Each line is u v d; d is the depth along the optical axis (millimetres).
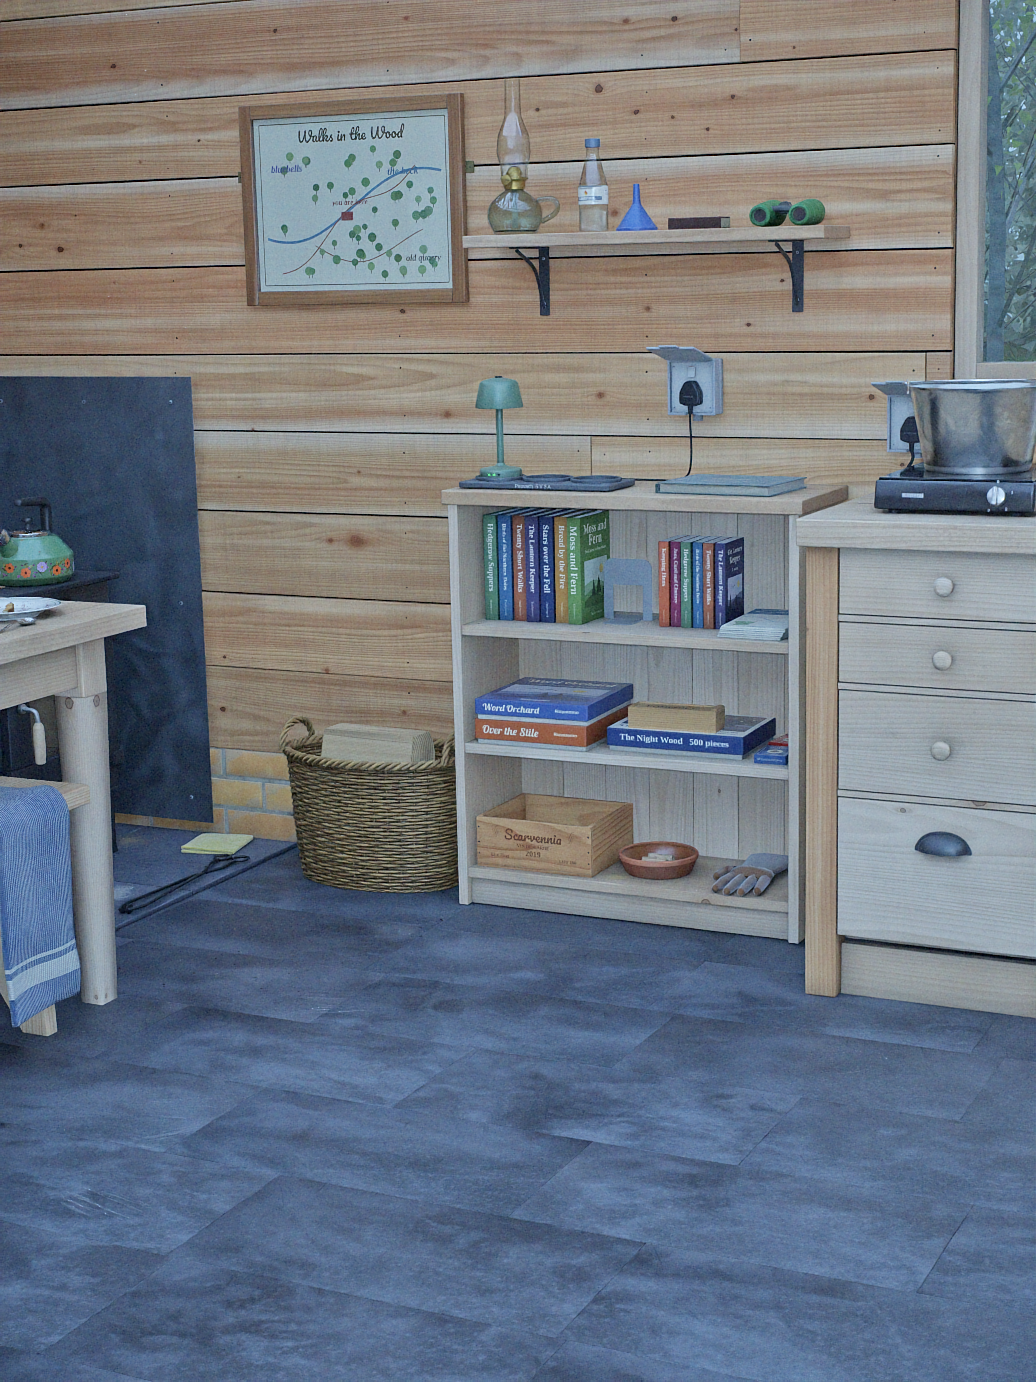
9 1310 2923
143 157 5087
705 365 4523
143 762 5363
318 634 5113
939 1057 3767
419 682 5017
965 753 3886
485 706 4624
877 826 3983
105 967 4137
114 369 5230
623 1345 2789
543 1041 3889
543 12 4591
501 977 4245
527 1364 2747
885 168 4335
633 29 4512
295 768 5001
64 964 3925
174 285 5115
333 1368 2748
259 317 5030
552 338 4718
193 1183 3317
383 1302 2921
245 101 4941
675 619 4519
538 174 4661
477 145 4711
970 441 3949
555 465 4768
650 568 4585
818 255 4428
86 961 4134
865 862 4006
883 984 4066
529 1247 3074
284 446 5061
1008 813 3871
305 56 4855
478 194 4731
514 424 4793
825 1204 3191
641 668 4748
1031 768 3838
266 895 4840
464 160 4719
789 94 4392
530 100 4639
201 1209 3224
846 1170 3309
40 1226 3179
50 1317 2900
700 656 4682
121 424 5210
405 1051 3855
